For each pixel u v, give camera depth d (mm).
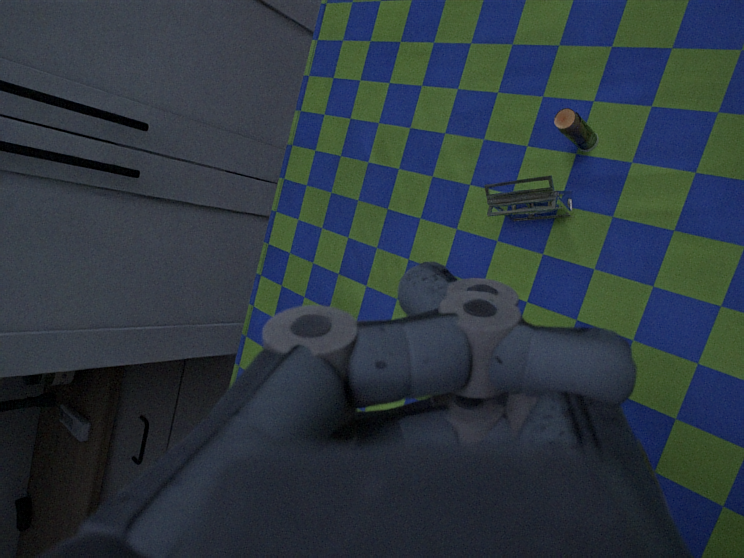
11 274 660
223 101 820
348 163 559
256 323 647
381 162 529
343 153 564
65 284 716
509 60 443
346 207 558
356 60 558
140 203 765
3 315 667
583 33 404
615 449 63
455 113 475
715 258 342
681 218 356
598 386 71
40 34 608
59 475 1222
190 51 754
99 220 726
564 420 68
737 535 328
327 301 570
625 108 382
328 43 587
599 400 72
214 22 769
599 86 395
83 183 688
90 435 1123
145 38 701
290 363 65
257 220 947
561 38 415
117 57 681
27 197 648
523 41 436
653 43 372
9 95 596
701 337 346
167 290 844
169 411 1226
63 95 639
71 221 697
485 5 460
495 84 451
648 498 57
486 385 80
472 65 466
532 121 428
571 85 408
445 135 481
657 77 369
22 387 1285
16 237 652
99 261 743
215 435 53
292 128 620
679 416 352
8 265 655
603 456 62
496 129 448
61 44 627
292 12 861
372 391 73
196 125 788
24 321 689
